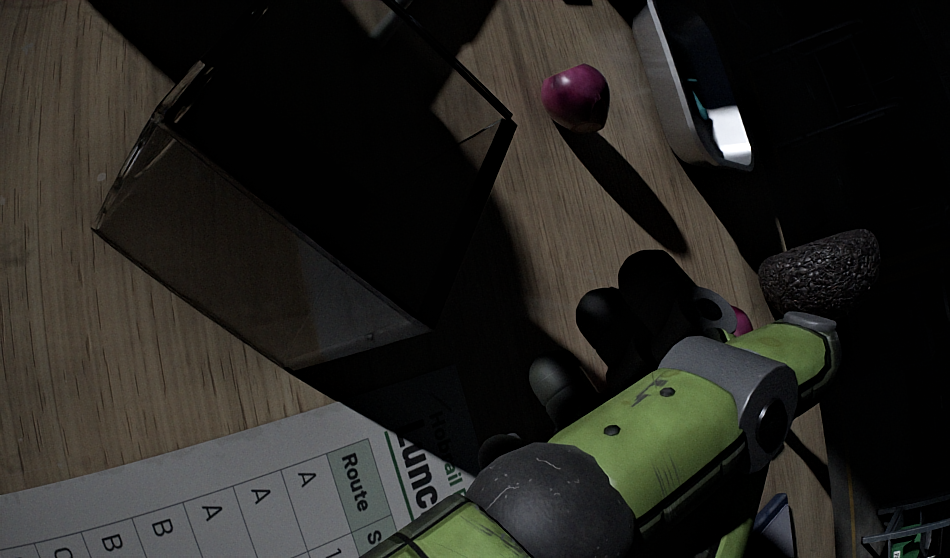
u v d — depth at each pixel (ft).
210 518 0.567
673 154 1.397
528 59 1.108
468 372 0.841
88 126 0.572
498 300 0.911
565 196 1.077
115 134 0.593
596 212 1.128
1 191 0.492
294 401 0.668
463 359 0.841
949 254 9.785
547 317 0.972
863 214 15.449
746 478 0.322
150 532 0.522
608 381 0.509
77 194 0.553
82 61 0.575
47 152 0.535
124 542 0.501
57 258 0.527
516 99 1.054
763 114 10.915
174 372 0.587
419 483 0.742
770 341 0.310
